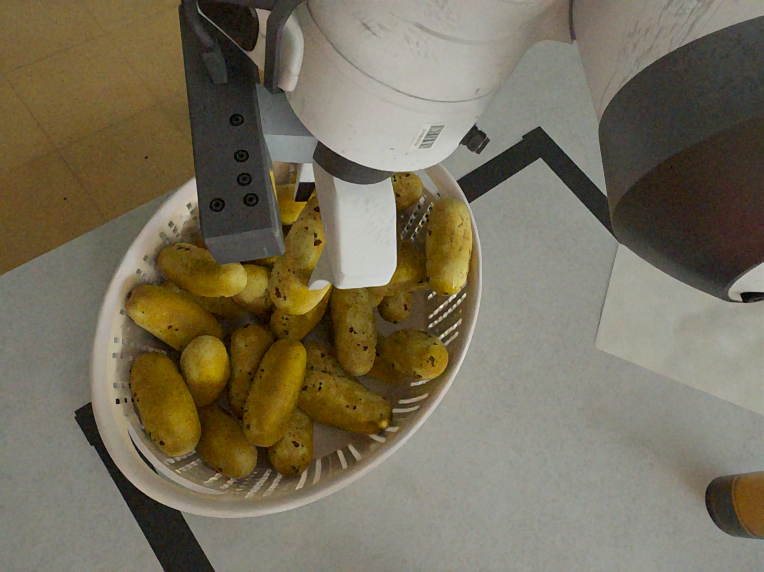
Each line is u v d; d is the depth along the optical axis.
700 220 0.147
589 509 0.589
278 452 0.502
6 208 1.501
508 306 0.667
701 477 0.617
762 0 0.137
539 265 0.694
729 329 0.691
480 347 0.643
